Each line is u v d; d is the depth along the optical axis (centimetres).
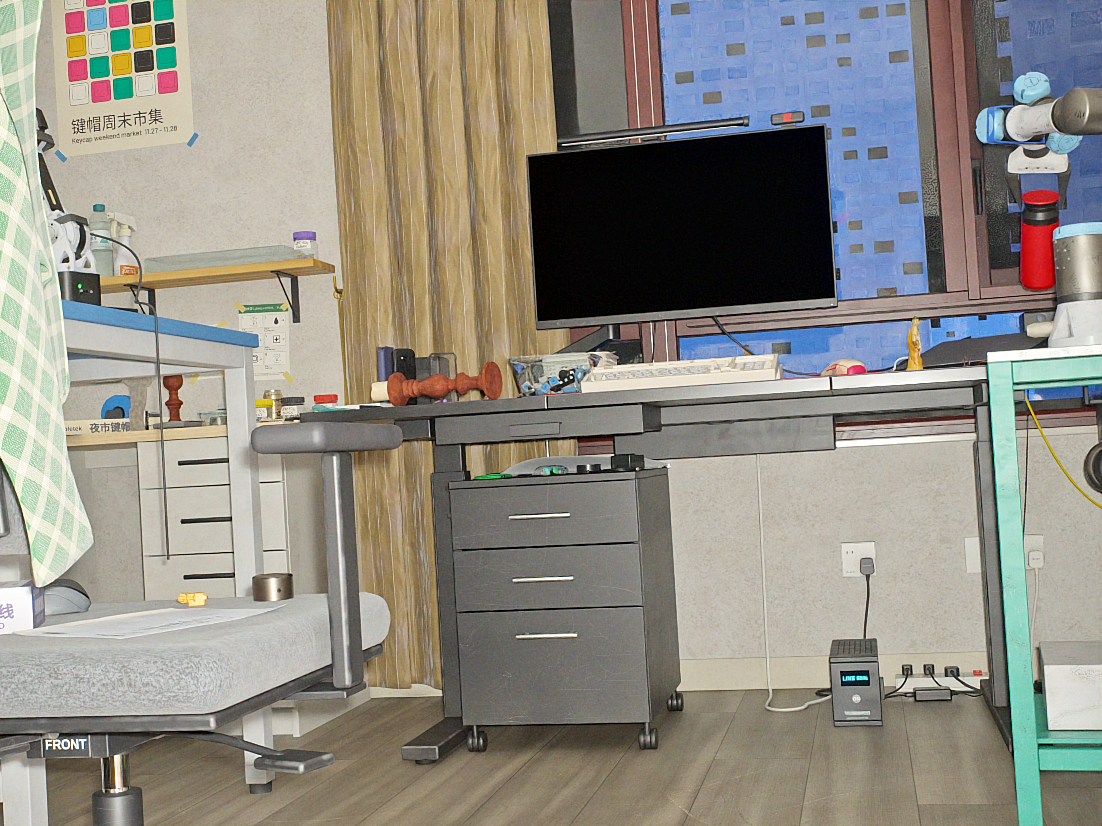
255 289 393.5
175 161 399.4
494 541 297.2
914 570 354.0
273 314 392.2
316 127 390.4
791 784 257.4
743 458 363.6
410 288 374.1
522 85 369.5
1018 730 213.8
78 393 404.8
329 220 389.1
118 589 401.1
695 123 329.5
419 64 380.2
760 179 330.1
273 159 393.0
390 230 382.6
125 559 400.8
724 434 335.5
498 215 368.7
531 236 341.7
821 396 301.3
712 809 242.8
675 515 367.2
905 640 354.2
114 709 122.2
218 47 397.1
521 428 279.9
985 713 312.4
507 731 323.9
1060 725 219.0
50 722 124.5
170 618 143.7
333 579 140.4
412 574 379.9
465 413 284.4
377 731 333.3
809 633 359.3
